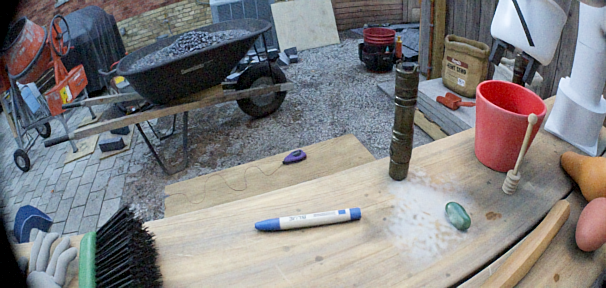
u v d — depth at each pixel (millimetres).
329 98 2331
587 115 327
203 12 4742
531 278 207
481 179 341
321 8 3402
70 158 1851
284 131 1975
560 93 385
